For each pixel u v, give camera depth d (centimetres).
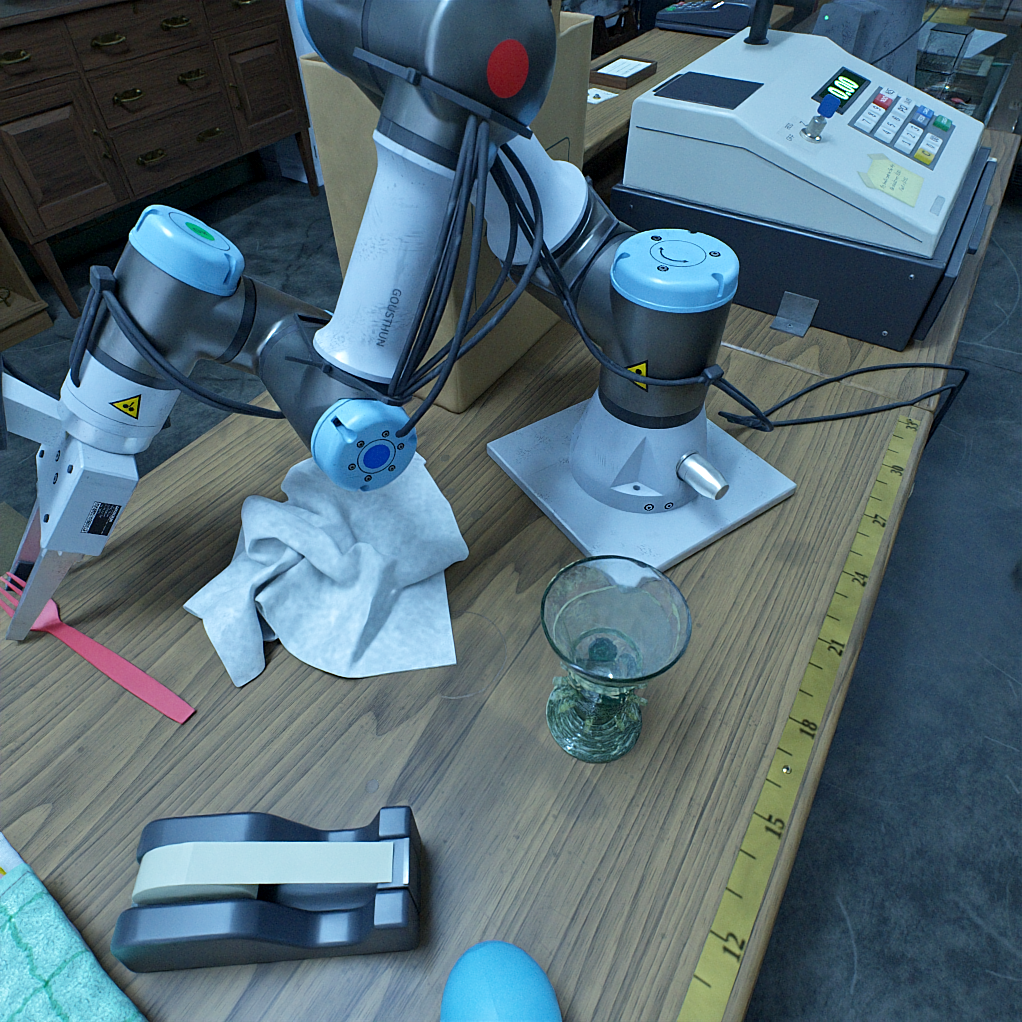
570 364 75.8
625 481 57.6
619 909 39.2
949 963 114.1
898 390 72.4
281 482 63.1
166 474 63.9
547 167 48.4
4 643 51.4
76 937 36.0
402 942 35.8
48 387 223.7
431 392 37.1
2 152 211.4
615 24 514.1
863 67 91.4
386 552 56.8
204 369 230.4
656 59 106.7
